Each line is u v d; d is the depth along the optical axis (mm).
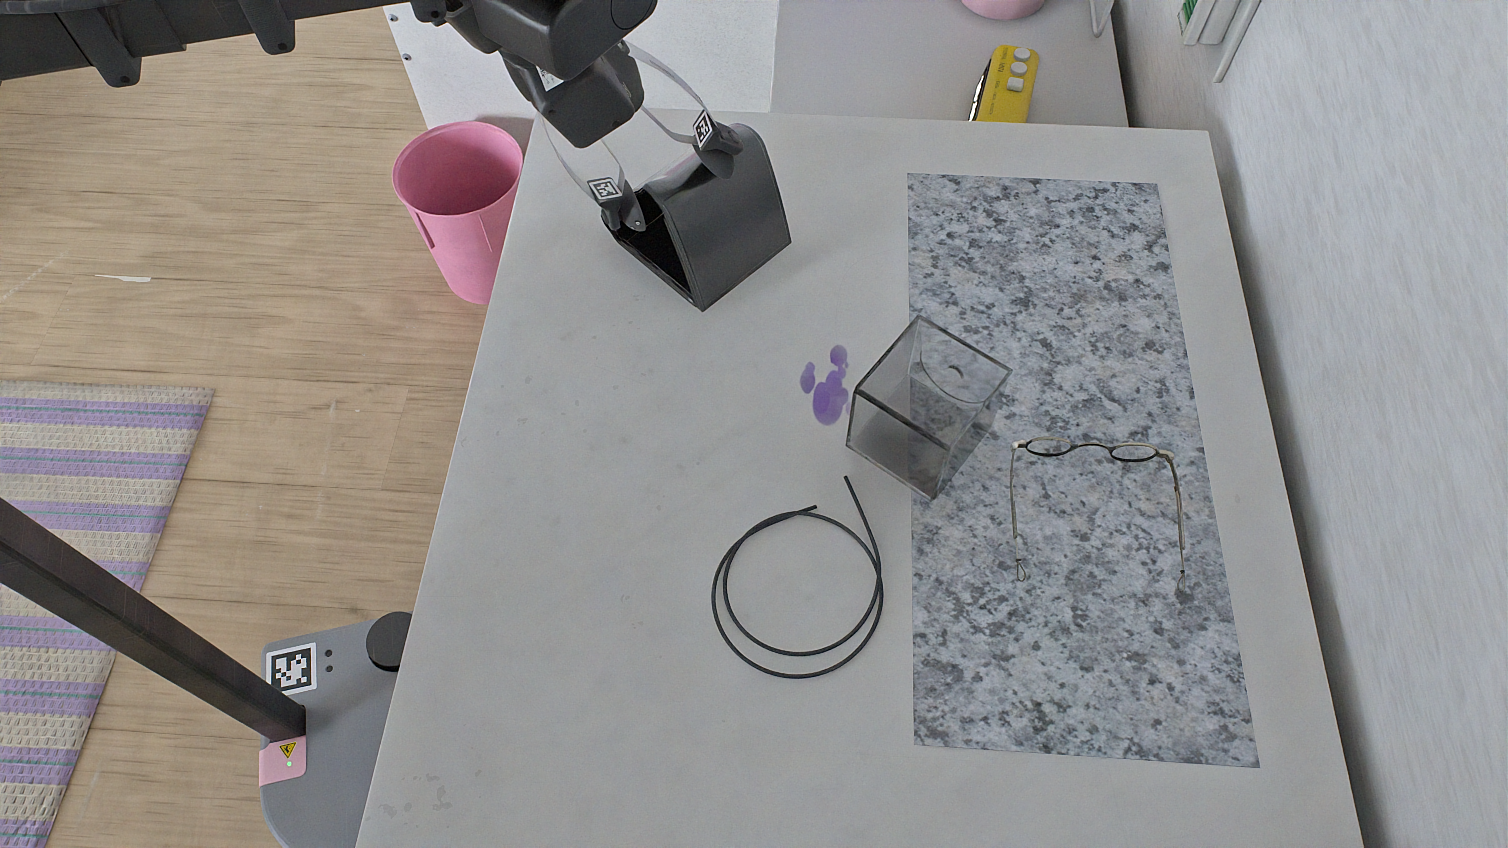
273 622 1459
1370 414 662
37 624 1456
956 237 845
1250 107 869
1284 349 785
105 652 1434
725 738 643
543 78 544
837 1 1244
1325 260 730
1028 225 851
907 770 632
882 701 654
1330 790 623
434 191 1691
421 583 698
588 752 639
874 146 900
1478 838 539
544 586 696
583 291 823
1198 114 986
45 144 1944
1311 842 609
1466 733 553
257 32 402
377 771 635
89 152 1932
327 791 1187
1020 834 613
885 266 832
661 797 625
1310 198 757
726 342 796
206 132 1956
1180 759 633
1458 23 593
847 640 674
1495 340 546
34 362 1691
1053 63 1184
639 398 771
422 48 1540
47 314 1741
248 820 1324
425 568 703
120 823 1324
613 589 694
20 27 383
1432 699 583
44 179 1898
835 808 621
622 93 564
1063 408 761
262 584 1489
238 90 2013
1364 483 664
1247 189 866
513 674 665
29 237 1828
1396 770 613
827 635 676
